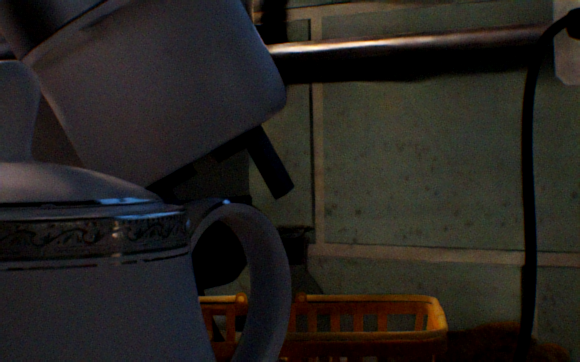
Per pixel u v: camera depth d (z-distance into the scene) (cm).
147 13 40.8
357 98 106.7
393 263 104.8
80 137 42.7
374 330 106.2
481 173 99.1
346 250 108.2
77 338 31.5
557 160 94.8
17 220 31.3
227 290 116.8
